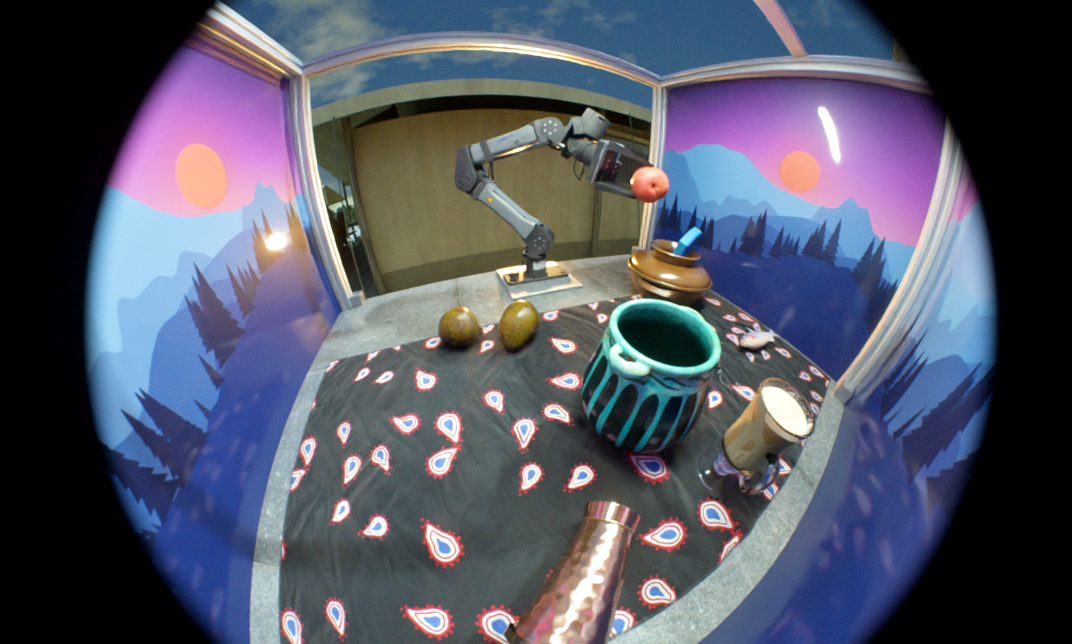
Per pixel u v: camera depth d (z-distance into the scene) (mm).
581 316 525
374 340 455
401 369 385
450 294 625
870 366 185
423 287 671
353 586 102
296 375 316
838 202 213
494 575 147
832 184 210
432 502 208
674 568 137
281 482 168
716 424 277
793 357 374
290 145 261
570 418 308
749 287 521
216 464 84
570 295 609
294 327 335
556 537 183
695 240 483
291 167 288
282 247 300
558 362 406
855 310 230
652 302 253
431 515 194
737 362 381
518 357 416
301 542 117
